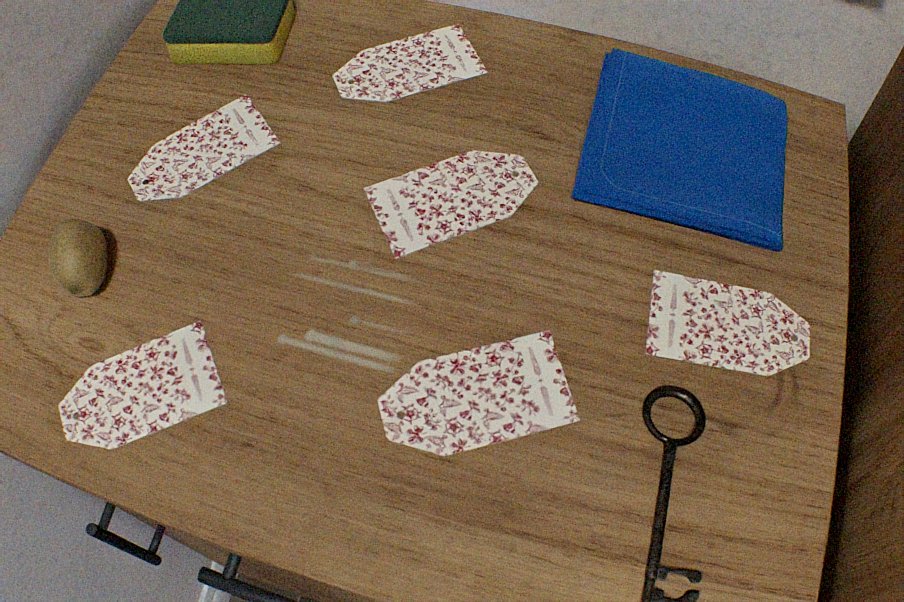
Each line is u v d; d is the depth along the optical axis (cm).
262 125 54.8
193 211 51.5
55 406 44.8
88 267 45.6
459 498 42.5
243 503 42.2
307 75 57.3
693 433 43.6
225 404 45.0
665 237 50.4
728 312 47.7
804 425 44.2
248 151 53.7
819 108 56.2
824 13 49.8
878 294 47.4
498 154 53.4
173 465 43.2
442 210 51.2
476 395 45.2
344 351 46.7
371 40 59.0
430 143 54.0
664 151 52.5
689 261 49.6
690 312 47.7
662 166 51.9
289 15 58.7
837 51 52.3
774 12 51.5
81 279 45.5
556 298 48.3
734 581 39.9
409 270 49.2
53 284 48.9
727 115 53.8
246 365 46.2
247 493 42.5
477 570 40.6
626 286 48.7
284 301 48.2
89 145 54.6
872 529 38.8
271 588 124.2
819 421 44.3
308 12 60.8
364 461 43.5
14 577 62.4
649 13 55.8
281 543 41.2
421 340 47.0
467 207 51.3
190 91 56.8
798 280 48.9
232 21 56.0
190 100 56.4
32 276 49.2
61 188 52.7
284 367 46.2
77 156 54.1
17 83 50.3
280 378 45.8
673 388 44.7
